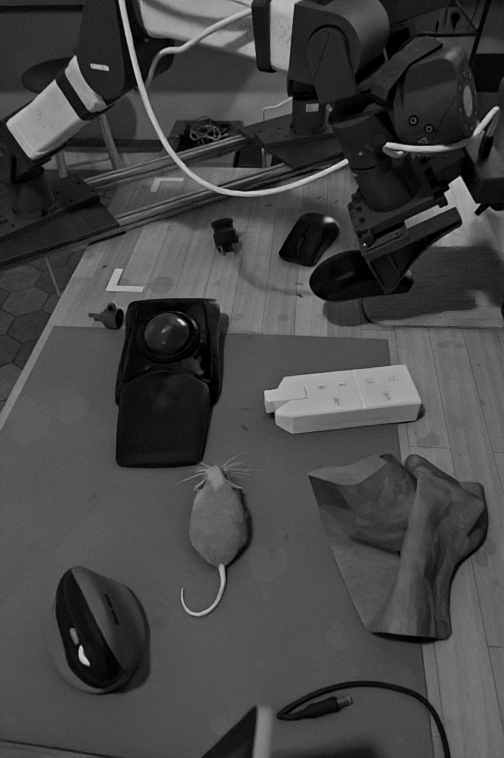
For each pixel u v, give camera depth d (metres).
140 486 0.548
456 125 0.450
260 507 0.528
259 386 0.635
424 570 0.425
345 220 0.878
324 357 0.664
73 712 0.414
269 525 0.514
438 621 0.437
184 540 0.507
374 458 0.481
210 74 2.396
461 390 0.624
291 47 0.470
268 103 2.461
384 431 0.585
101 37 0.545
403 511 0.455
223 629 0.452
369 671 0.427
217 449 0.576
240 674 0.428
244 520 0.494
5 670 0.435
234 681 0.425
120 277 0.792
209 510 0.486
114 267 0.809
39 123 0.699
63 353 0.684
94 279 0.790
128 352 0.639
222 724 0.406
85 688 0.415
